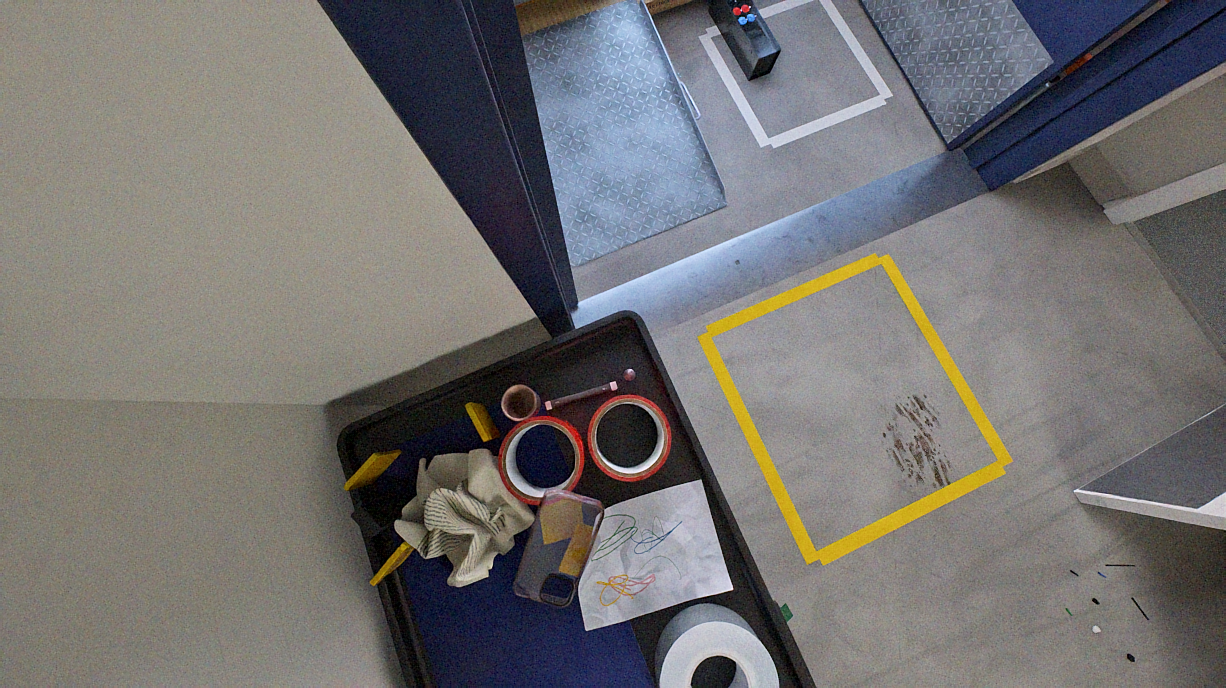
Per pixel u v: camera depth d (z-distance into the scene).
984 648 1.309
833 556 1.357
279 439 0.501
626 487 0.580
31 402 0.296
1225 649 1.318
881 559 1.358
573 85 1.595
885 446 1.432
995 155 1.553
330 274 0.305
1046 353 1.506
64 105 0.144
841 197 1.619
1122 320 1.535
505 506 0.556
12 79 0.132
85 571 0.287
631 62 1.618
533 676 0.530
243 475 0.435
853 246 1.578
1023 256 1.581
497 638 0.538
